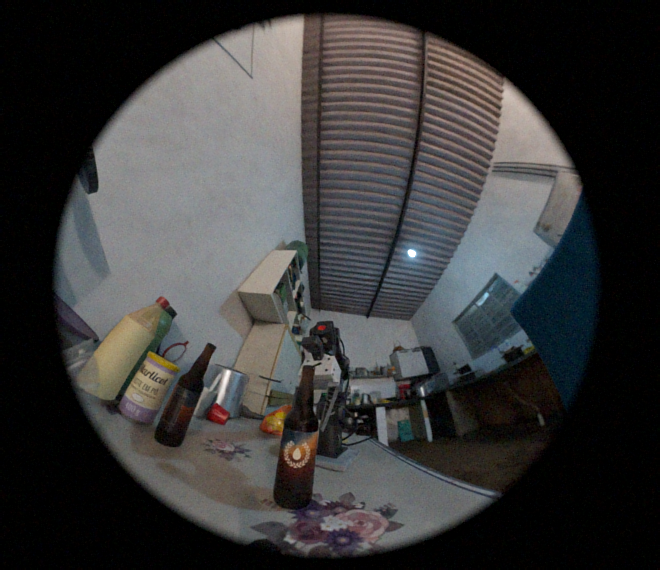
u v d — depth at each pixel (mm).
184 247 375
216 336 578
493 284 1342
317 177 1807
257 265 1020
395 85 621
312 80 714
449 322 2277
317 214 2257
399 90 657
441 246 2204
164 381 127
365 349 3245
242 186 653
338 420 262
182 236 355
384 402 1831
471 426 858
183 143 202
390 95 767
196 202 380
